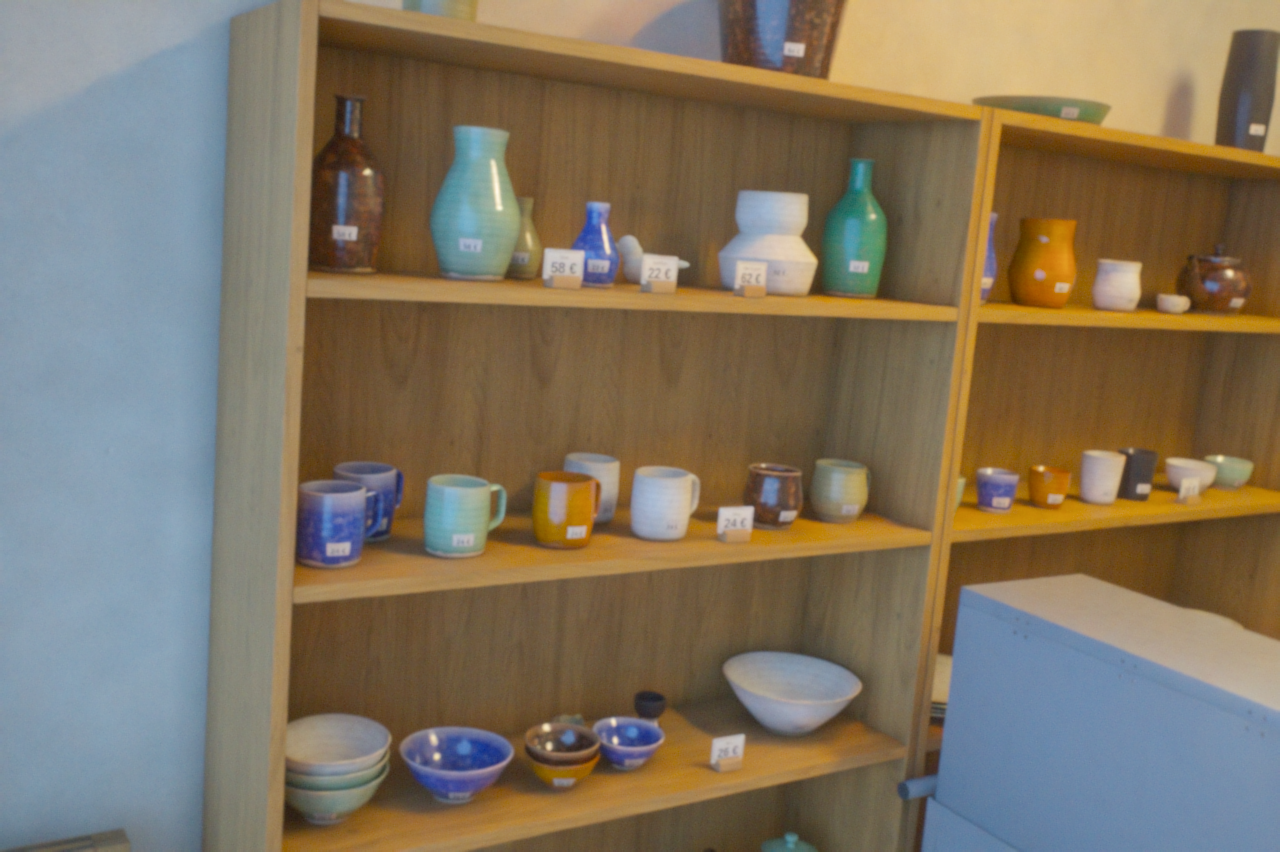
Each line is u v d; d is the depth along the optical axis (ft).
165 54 5.008
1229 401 8.723
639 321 6.349
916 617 6.531
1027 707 5.830
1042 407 8.057
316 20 4.385
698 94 5.992
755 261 5.935
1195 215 8.555
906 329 6.573
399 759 5.943
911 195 6.534
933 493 6.423
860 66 6.856
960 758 6.192
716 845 7.204
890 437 6.679
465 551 5.235
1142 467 7.653
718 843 7.210
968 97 7.311
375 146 5.487
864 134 6.825
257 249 4.802
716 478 6.770
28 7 4.730
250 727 4.937
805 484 7.109
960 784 6.192
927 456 6.456
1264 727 4.834
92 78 4.884
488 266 5.183
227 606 5.205
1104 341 8.271
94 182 4.949
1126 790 5.369
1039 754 5.770
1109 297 7.246
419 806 5.494
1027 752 5.831
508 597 6.212
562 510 5.467
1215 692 5.010
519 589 6.237
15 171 4.798
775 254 5.934
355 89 5.400
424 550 5.331
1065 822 5.645
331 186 4.874
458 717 6.175
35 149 4.821
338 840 5.147
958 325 6.279
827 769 6.316
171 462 5.279
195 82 5.084
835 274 6.343
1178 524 9.032
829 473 6.425
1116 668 5.410
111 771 5.355
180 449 5.290
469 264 5.158
